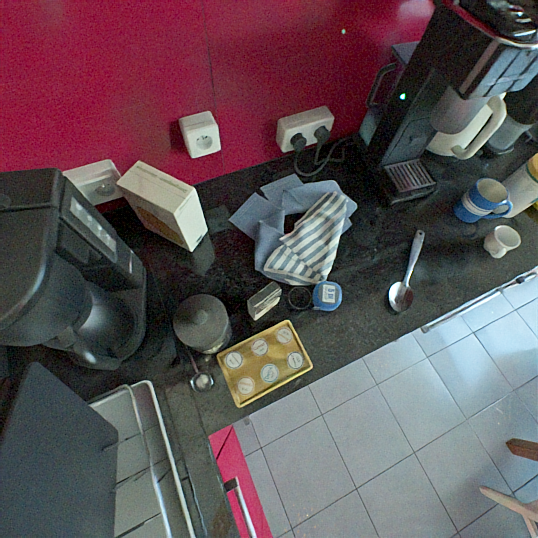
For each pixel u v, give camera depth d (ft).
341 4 1.719
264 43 1.728
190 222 2.006
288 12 1.634
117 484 1.621
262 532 2.922
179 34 1.504
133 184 1.831
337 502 4.095
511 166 2.809
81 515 1.196
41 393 1.246
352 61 2.109
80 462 1.314
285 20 1.664
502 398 4.757
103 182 1.934
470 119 1.854
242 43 1.675
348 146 2.812
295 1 1.599
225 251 2.292
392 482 4.220
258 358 1.961
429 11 2.016
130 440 1.741
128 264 1.824
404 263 2.324
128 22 1.374
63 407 1.348
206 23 1.512
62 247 1.175
